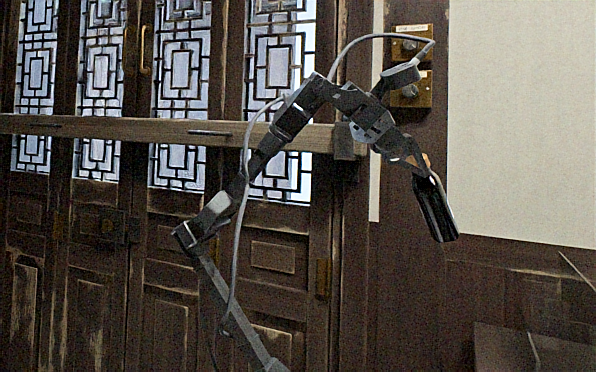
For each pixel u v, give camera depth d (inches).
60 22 73.07
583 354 37.91
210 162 58.91
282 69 212.72
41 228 73.09
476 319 44.63
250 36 58.58
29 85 75.89
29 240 73.39
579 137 41.74
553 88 42.86
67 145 70.75
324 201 51.81
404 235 47.96
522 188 43.52
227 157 57.82
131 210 64.74
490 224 44.55
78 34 71.09
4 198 76.71
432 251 46.65
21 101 77.87
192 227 34.73
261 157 33.51
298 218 53.11
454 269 45.76
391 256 48.43
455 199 46.07
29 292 73.14
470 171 45.61
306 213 52.71
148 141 60.09
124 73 66.37
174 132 58.25
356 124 32.28
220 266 57.36
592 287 40.69
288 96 34.90
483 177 45.06
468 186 45.61
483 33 45.81
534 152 43.25
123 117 62.47
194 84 234.79
